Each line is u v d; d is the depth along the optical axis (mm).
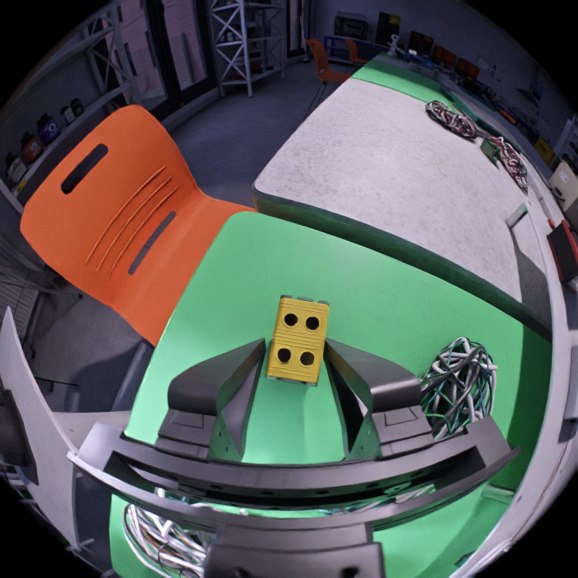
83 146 255
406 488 52
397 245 209
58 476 96
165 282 512
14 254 563
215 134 1514
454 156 280
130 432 134
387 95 388
